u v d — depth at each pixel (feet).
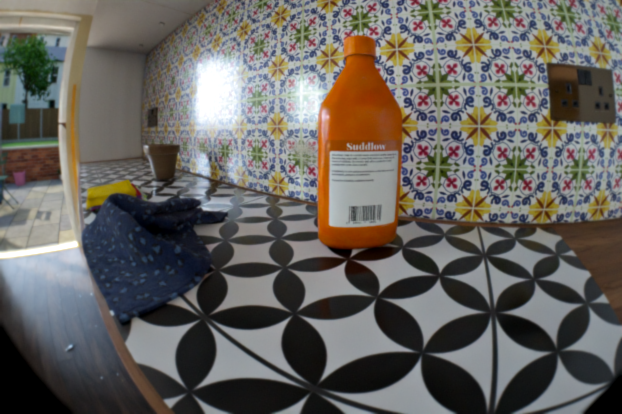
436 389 0.203
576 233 0.557
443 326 0.374
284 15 1.484
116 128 2.741
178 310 0.396
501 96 0.877
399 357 0.308
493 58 0.881
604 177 0.556
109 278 0.393
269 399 0.205
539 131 0.782
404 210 1.136
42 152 7.533
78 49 3.494
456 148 1.001
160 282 0.472
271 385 0.240
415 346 0.332
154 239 0.537
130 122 2.974
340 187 0.792
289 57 1.467
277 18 1.516
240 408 0.171
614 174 0.513
